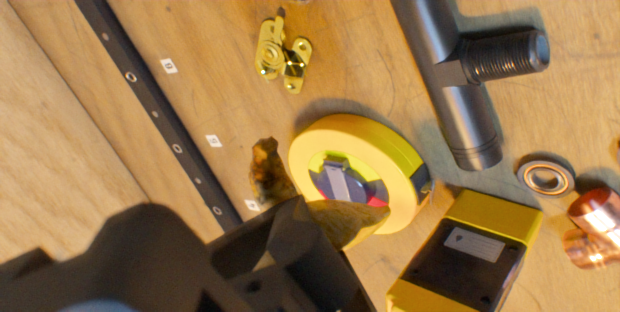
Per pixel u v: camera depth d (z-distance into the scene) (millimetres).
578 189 329
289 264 108
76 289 64
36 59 638
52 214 652
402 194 385
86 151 684
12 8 618
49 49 634
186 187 658
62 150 661
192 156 562
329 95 405
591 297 380
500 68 277
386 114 383
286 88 425
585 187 325
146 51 514
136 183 737
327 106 414
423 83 315
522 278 410
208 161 582
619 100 279
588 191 324
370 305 168
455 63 288
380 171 383
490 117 333
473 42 289
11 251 618
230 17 413
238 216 620
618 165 303
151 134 621
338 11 349
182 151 564
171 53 491
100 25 498
